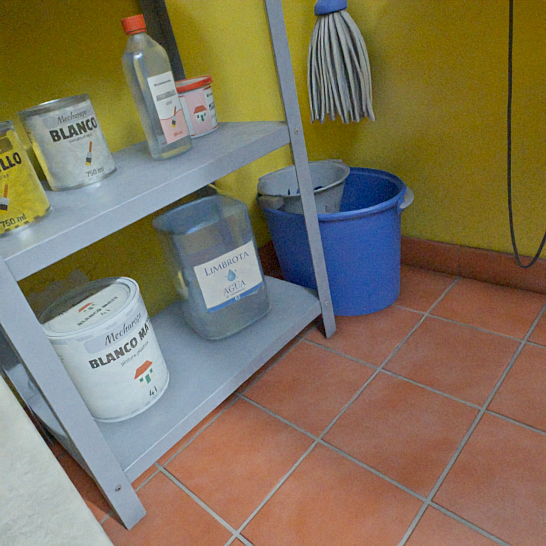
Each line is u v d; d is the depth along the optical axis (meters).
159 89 0.703
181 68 0.941
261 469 0.755
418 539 0.609
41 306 0.879
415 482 0.680
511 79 0.780
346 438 0.772
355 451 0.747
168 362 0.888
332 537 0.636
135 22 0.666
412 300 1.063
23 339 0.533
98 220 0.573
